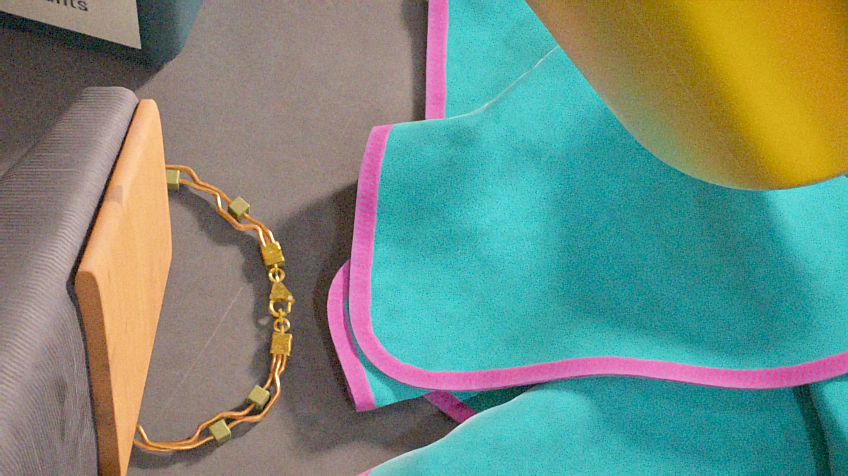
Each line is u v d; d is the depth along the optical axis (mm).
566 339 565
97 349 121
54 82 610
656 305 570
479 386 563
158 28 593
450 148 581
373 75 615
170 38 600
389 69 616
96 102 134
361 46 619
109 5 587
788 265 559
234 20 621
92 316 120
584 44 284
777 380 558
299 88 612
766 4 268
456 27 619
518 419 554
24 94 608
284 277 587
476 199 580
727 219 565
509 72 614
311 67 616
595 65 292
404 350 569
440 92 611
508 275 577
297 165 602
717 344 564
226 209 595
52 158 128
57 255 119
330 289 576
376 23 623
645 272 577
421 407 572
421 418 571
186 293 583
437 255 579
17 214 122
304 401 571
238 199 591
